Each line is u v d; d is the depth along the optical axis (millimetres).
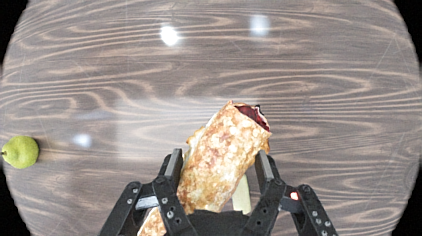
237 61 326
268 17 325
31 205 351
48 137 351
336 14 315
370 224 296
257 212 105
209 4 334
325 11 317
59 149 348
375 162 300
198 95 329
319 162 309
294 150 313
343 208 302
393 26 304
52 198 346
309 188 123
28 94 360
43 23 364
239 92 324
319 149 310
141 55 341
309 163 310
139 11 345
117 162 337
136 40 343
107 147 340
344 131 307
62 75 354
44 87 357
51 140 351
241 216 109
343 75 311
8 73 370
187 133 329
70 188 343
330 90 312
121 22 347
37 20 367
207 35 332
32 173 353
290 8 322
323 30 316
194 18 335
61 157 347
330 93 311
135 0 346
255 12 327
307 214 108
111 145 339
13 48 372
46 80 357
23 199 354
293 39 320
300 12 320
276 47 322
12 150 287
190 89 331
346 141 306
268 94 320
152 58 339
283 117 317
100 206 337
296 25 320
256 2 327
